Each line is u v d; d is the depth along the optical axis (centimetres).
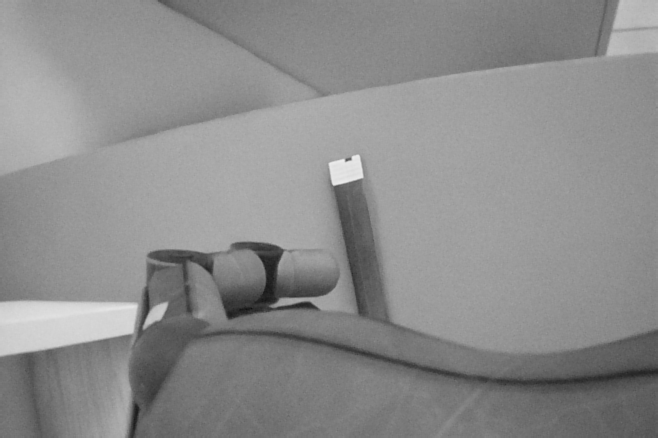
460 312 18.3
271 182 21.4
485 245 18.0
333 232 20.3
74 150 39.0
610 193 16.3
